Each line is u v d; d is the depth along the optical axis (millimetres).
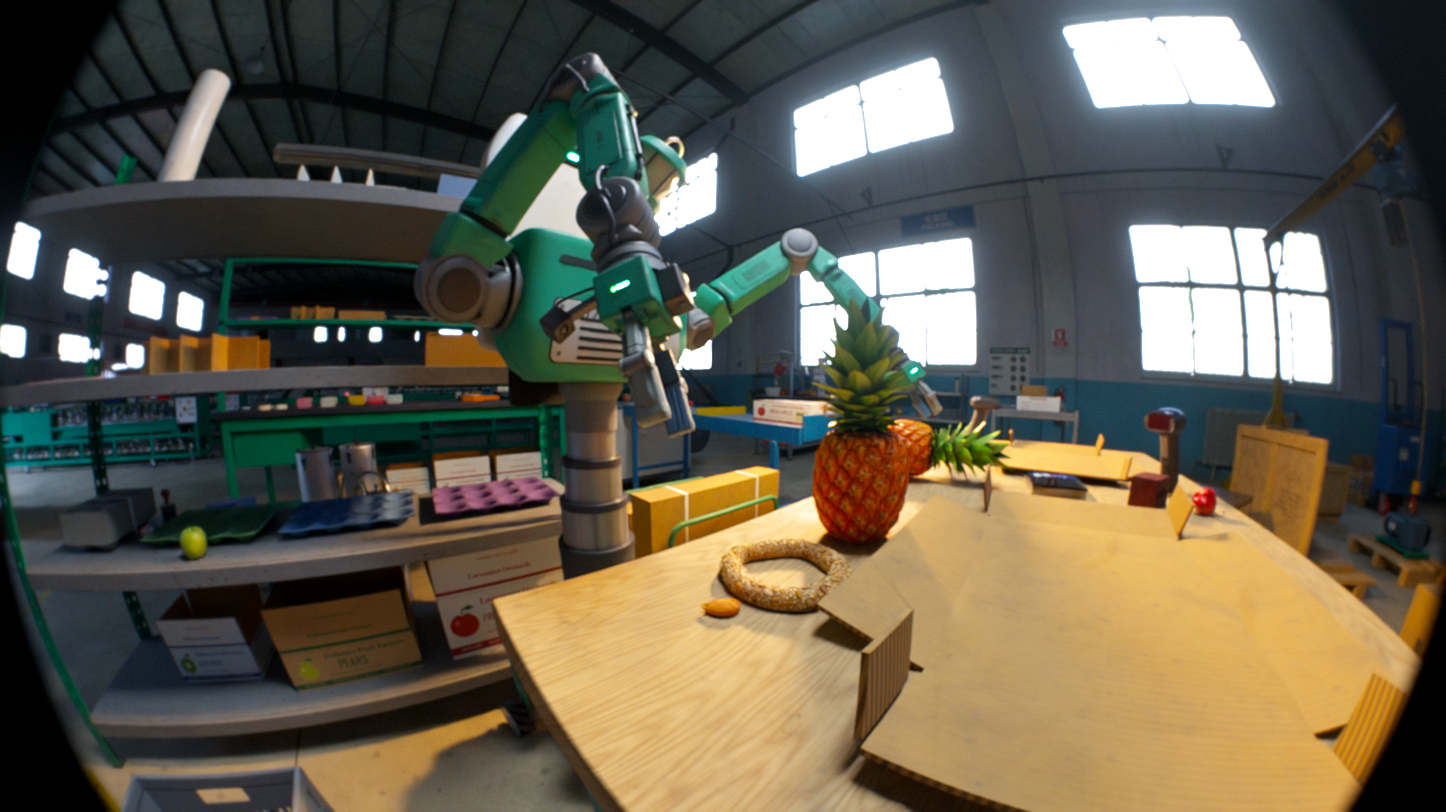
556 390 763
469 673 752
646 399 264
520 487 1131
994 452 575
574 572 663
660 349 338
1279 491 711
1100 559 262
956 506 450
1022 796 72
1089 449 838
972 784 86
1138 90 2361
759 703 170
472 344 860
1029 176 3799
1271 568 107
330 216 533
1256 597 101
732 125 8016
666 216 10013
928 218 5248
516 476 2546
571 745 133
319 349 17457
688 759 131
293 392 4780
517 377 681
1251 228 1659
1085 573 246
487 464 2386
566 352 551
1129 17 1881
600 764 122
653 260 309
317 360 18207
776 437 1954
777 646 221
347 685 539
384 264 1582
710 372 9132
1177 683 92
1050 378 3992
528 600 255
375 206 565
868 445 366
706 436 4102
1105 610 186
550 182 677
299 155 1232
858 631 213
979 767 94
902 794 102
